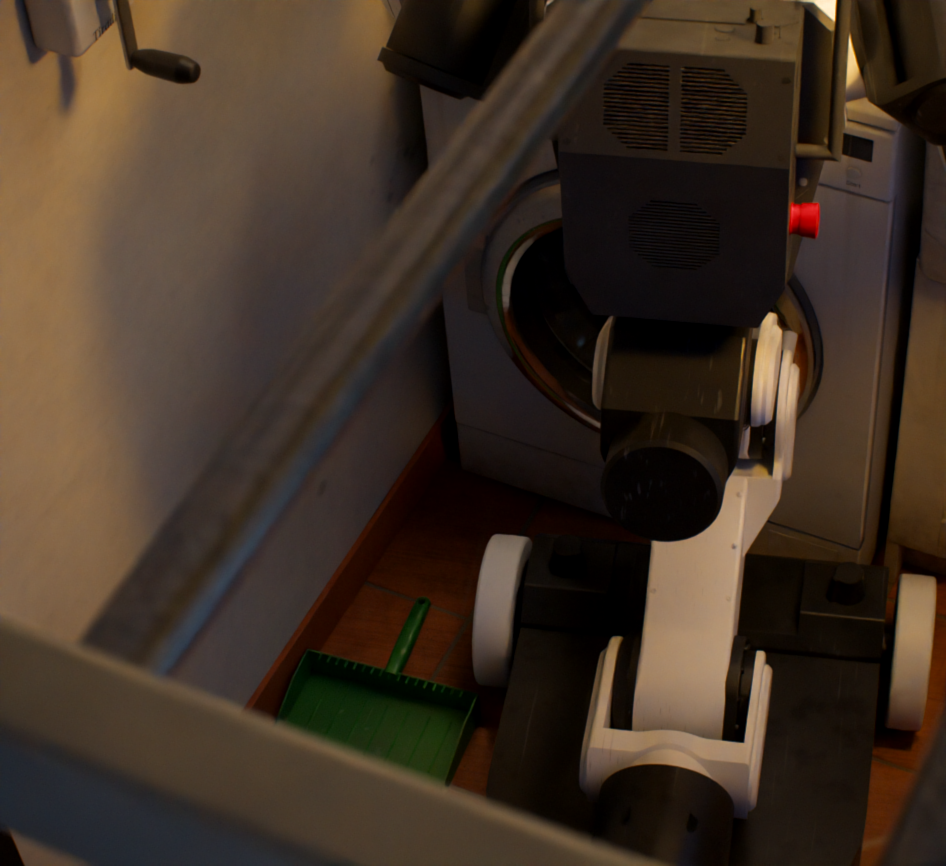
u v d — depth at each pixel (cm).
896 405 283.3
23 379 213.3
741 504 250.7
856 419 271.9
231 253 245.2
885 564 297.7
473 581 305.5
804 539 293.0
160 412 240.8
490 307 282.0
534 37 45.6
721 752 242.6
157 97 220.9
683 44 179.9
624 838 234.4
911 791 32.7
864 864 269.7
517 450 308.2
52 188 208.2
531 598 276.9
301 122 251.3
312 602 294.1
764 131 181.1
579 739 265.4
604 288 197.0
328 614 297.7
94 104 210.6
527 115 43.9
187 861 32.9
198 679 268.7
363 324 39.9
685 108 181.6
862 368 265.2
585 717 267.6
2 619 34.7
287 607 287.1
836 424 274.2
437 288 41.4
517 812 258.8
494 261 275.3
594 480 305.0
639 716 249.8
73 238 214.3
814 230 190.5
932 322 262.3
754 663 250.9
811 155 191.0
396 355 40.7
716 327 203.6
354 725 289.3
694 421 201.1
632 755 243.7
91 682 33.6
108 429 231.4
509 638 279.2
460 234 41.9
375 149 271.4
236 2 229.7
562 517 312.2
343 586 299.6
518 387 298.1
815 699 266.8
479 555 308.6
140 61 198.7
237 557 37.0
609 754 244.2
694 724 248.7
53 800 33.7
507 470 312.5
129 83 215.3
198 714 33.1
